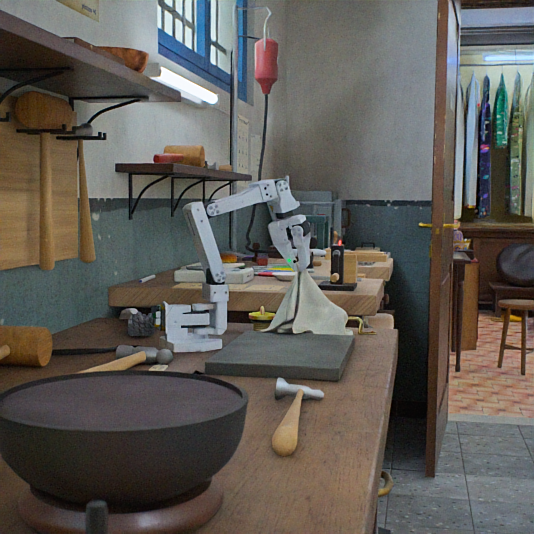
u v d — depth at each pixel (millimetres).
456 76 3994
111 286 1890
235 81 2872
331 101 4238
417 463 3560
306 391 1084
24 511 653
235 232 2921
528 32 8437
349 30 4190
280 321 1496
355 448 881
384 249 4251
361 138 4225
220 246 2947
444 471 3459
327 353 1312
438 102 3223
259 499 729
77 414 634
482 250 8530
